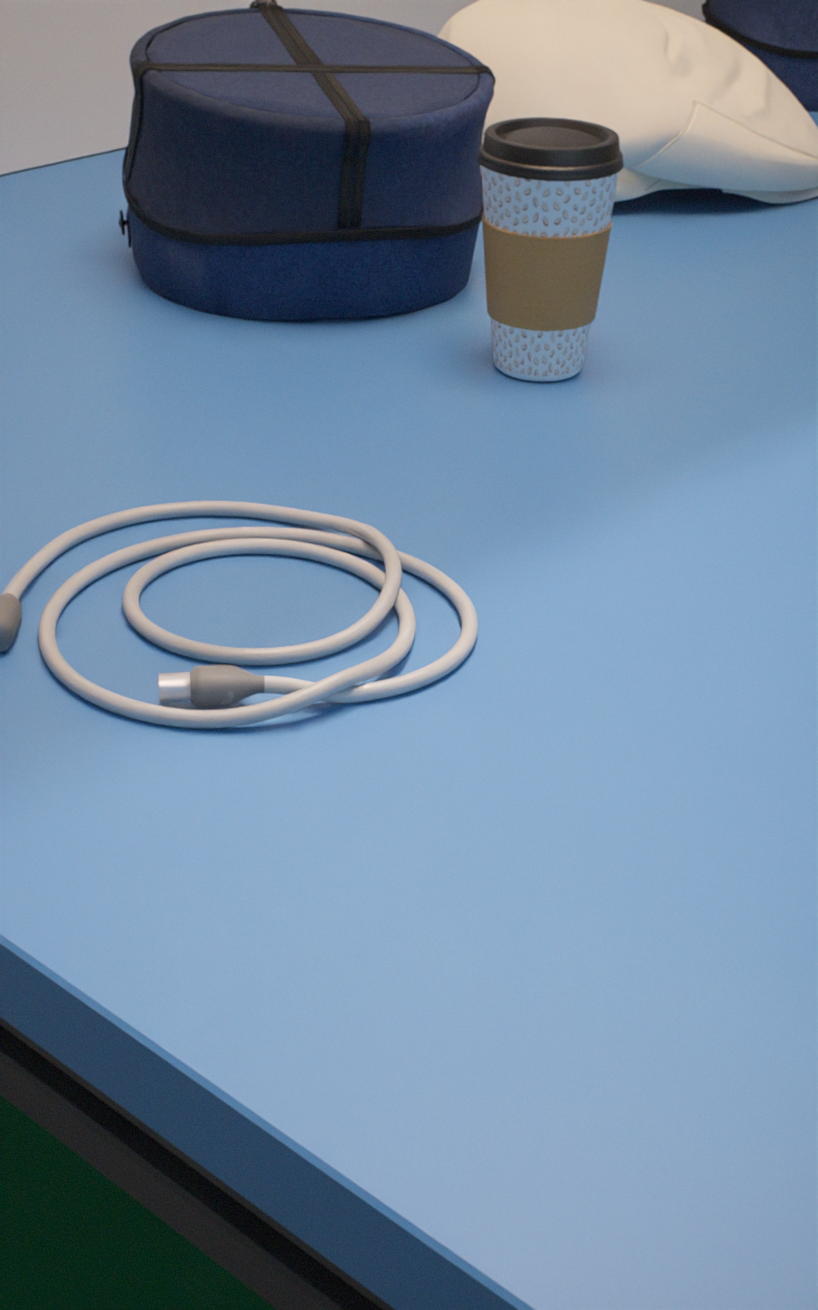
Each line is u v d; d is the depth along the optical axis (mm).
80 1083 577
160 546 767
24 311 999
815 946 571
